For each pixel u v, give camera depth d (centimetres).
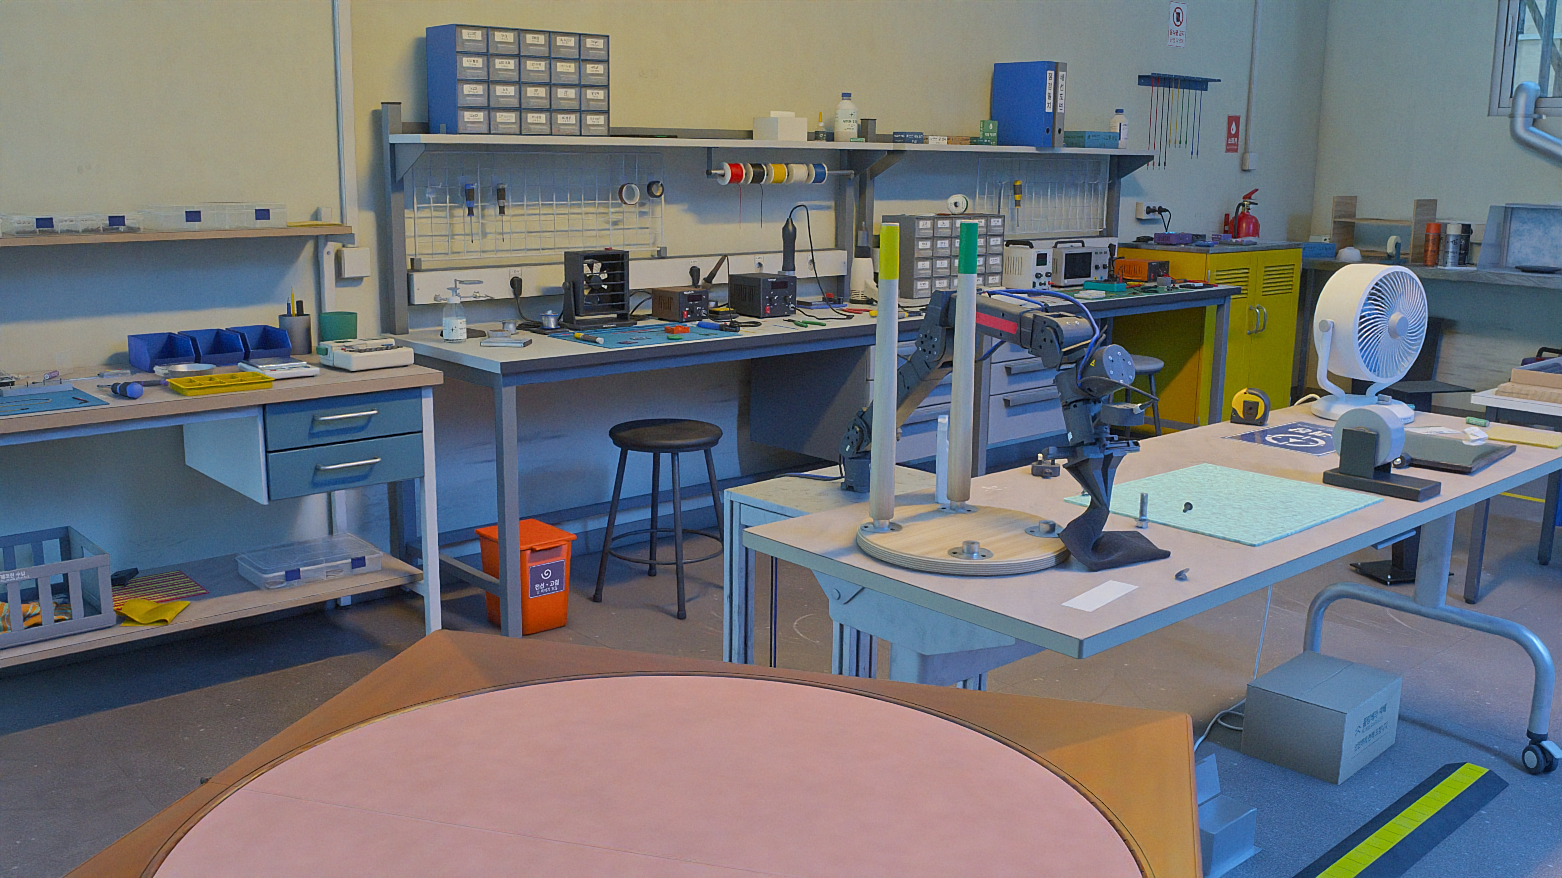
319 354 327.8
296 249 356.8
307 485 308.8
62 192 316.8
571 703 130.1
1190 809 109.6
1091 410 192.1
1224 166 649.1
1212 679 334.6
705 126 439.7
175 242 335.9
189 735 294.7
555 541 359.1
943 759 118.9
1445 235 632.1
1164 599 168.9
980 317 207.7
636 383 437.6
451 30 356.3
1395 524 207.4
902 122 499.2
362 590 330.0
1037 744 121.8
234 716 305.2
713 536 400.4
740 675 137.3
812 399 437.5
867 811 109.3
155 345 330.9
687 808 109.4
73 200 318.6
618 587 401.2
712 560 429.0
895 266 183.9
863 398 420.1
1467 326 660.4
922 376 220.4
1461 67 647.2
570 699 131.0
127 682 323.3
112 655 340.5
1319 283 715.5
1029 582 175.2
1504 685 331.2
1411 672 339.7
